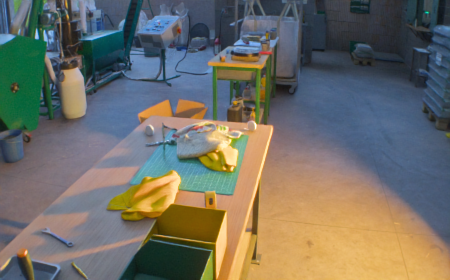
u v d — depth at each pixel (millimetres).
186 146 1817
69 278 1014
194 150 1747
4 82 3789
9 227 2633
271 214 2874
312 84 6431
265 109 4539
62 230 1223
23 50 3930
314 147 4013
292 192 3169
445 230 2583
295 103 5426
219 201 1410
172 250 983
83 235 1203
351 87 6310
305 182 3323
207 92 5925
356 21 9373
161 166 1665
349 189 3198
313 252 2452
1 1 11572
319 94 5872
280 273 2277
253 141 1925
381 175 3419
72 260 1087
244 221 1293
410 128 4552
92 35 6198
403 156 3794
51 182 3293
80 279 1014
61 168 3550
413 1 7587
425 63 6971
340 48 9731
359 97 5767
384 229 2650
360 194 3117
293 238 2598
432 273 2177
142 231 1235
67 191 1460
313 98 5667
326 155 3830
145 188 1403
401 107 5348
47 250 1121
